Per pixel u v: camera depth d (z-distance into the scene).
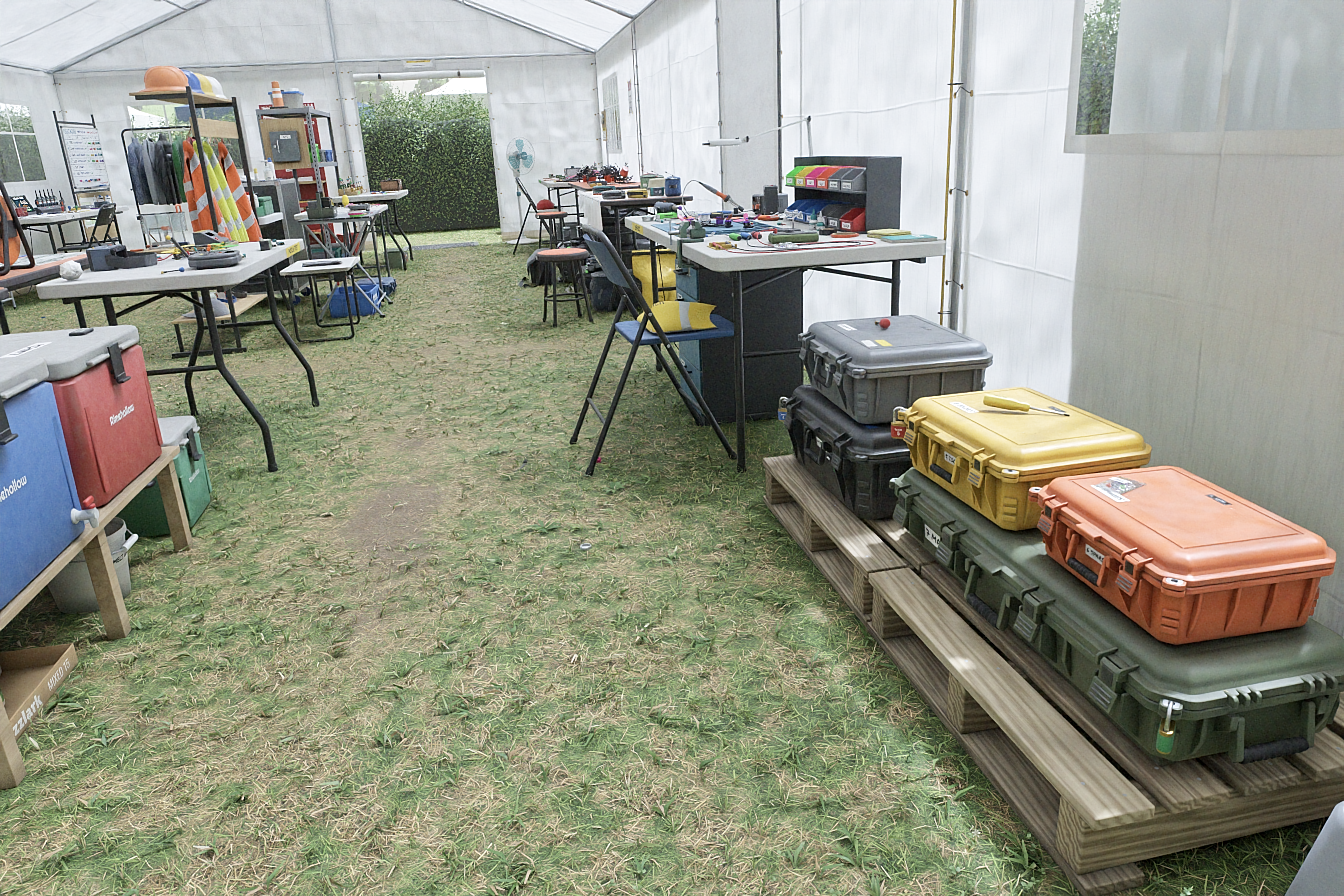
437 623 2.140
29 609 2.262
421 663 1.974
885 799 1.490
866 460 2.150
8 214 3.216
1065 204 2.301
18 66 8.942
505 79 10.666
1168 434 2.023
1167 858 1.337
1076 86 2.201
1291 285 1.663
